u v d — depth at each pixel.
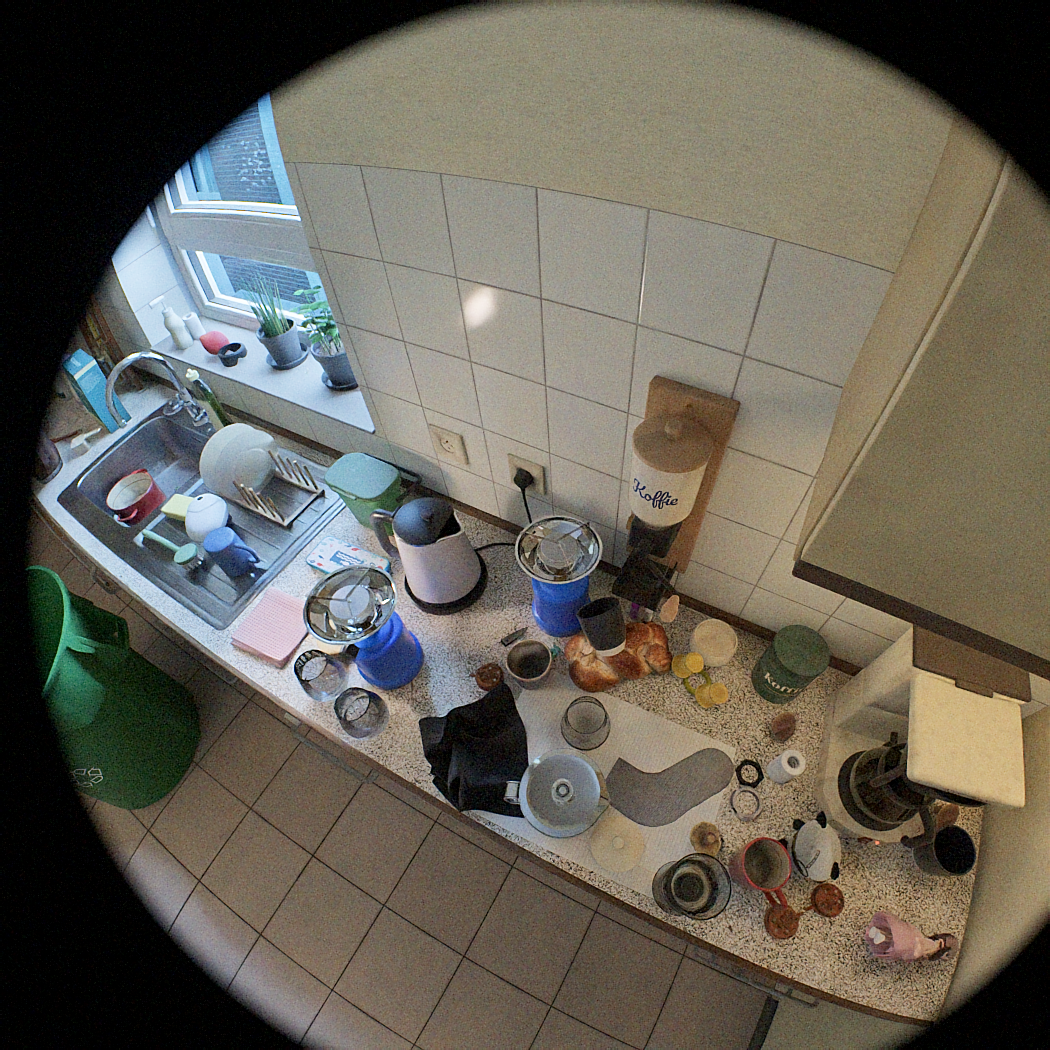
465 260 0.700
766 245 0.519
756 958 0.724
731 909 0.767
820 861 0.716
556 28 0.425
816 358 0.589
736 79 0.409
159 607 1.037
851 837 0.835
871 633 0.914
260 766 1.671
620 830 0.821
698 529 0.877
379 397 1.049
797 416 0.660
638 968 1.388
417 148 0.592
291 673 0.970
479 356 0.834
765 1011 1.294
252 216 1.037
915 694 0.667
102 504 1.345
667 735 0.935
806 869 0.725
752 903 0.773
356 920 1.418
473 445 1.029
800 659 0.875
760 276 0.547
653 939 1.437
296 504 1.235
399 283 0.785
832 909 0.742
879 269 0.485
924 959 0.675
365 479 1.070
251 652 0.979
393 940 1.394
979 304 0.219
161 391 1.505
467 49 0.470
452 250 0.696
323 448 1.315
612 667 0.954
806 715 0.968
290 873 1.478
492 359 0.827
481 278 0.713
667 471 0.649
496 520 1.190
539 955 1.399
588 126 0.498
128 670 1.396
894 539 0.349
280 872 1.476
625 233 0.576
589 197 0.560
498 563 1.150
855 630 0.928
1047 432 0.245
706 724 0.951
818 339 0.571
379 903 1.453
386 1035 1.230
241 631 1.002
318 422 1.249
